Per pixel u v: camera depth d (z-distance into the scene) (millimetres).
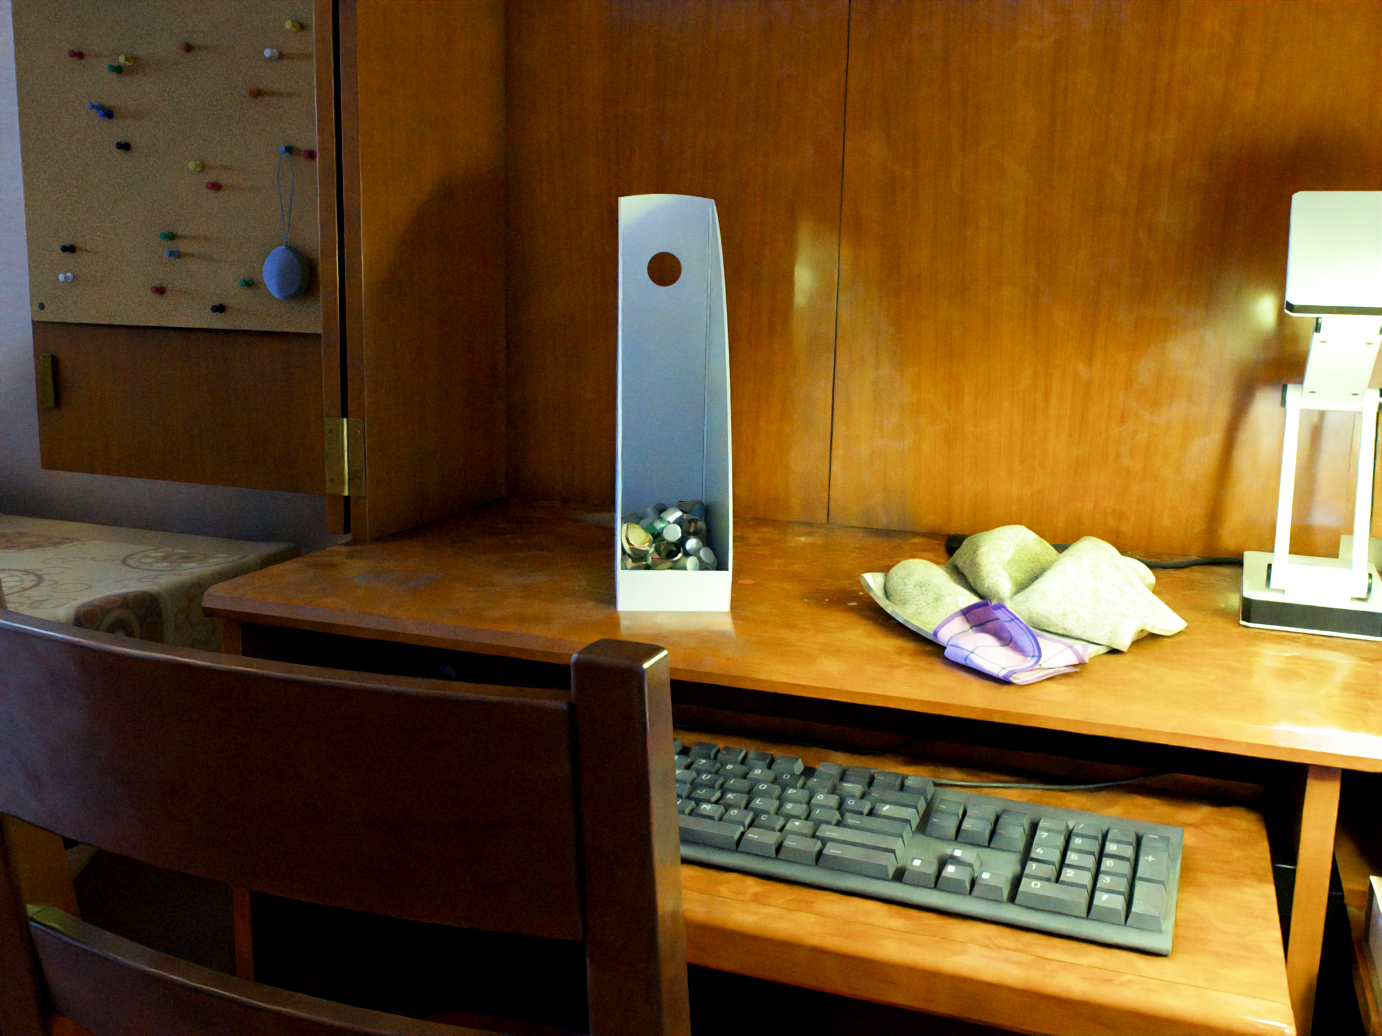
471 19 1294
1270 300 1154
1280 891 812
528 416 1420
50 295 1472
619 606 984
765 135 1283
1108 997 641
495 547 1190
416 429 1262
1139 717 797
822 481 1319
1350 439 1150
